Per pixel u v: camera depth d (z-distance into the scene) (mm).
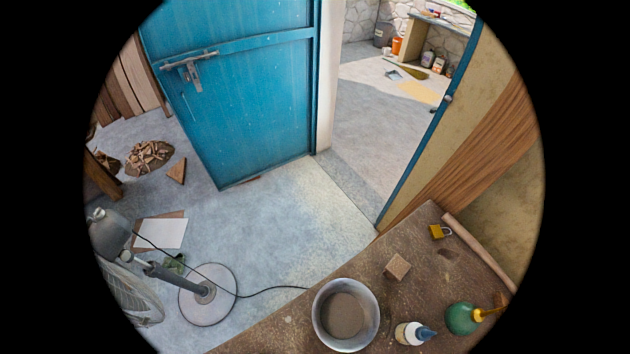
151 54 754
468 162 512
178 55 807
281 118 1407
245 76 1073
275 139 1511
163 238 1371
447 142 733
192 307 1086
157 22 680
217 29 841
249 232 1433
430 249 532
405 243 543
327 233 1440
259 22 914
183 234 1399
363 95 2616
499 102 401
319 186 1694
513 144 399
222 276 1212
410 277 487
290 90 1289
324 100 1526
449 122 692
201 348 981
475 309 363
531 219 545
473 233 784
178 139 2039
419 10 3072
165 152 1843
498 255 708
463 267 498
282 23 973
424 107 2494
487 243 739
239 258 1317
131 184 1666
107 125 2237
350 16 3522
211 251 1338
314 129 1676
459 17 2593
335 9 1070
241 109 1199
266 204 1578
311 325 423
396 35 3695
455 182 562
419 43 3258
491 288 458
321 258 1331
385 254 524
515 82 351
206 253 1328
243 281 1228
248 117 1263
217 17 805
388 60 3366
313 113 1547
